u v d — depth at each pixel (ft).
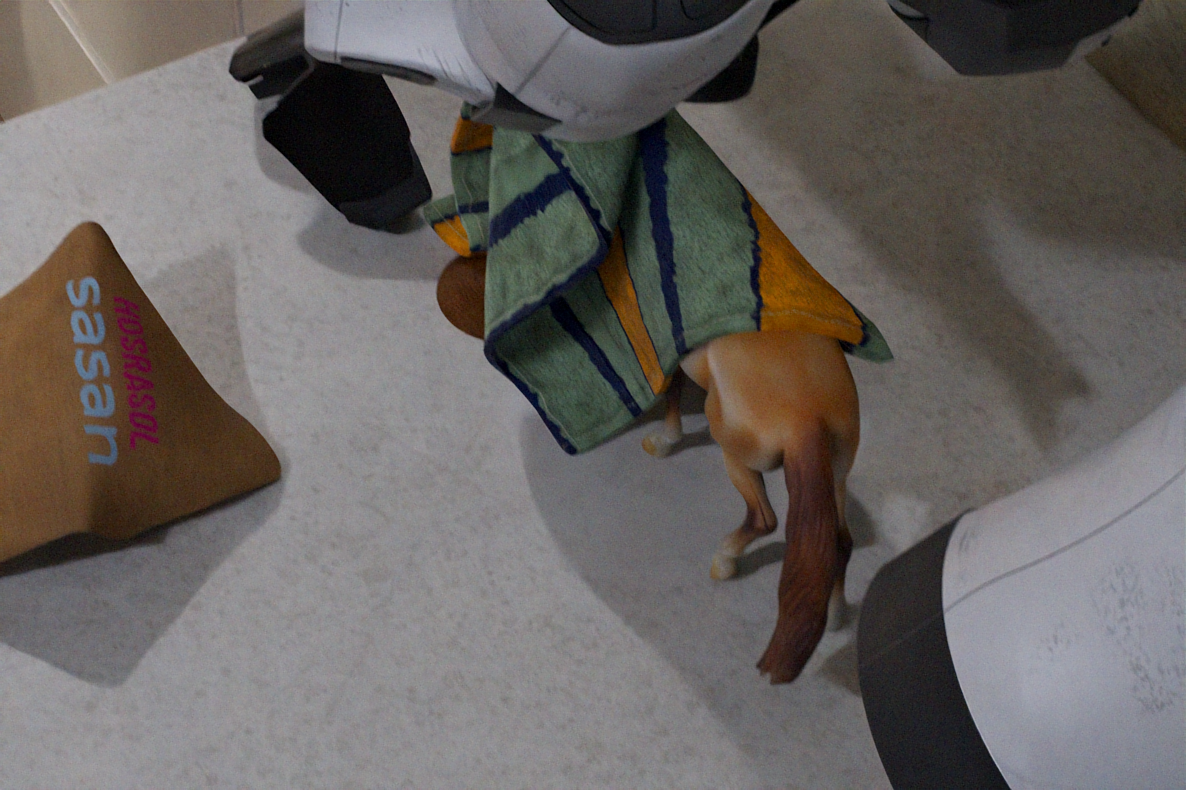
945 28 3.249
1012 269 4.638
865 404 4.452
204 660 4.120
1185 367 4.518
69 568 4.215
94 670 4.104
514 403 4.434
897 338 4.539
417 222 4.666
